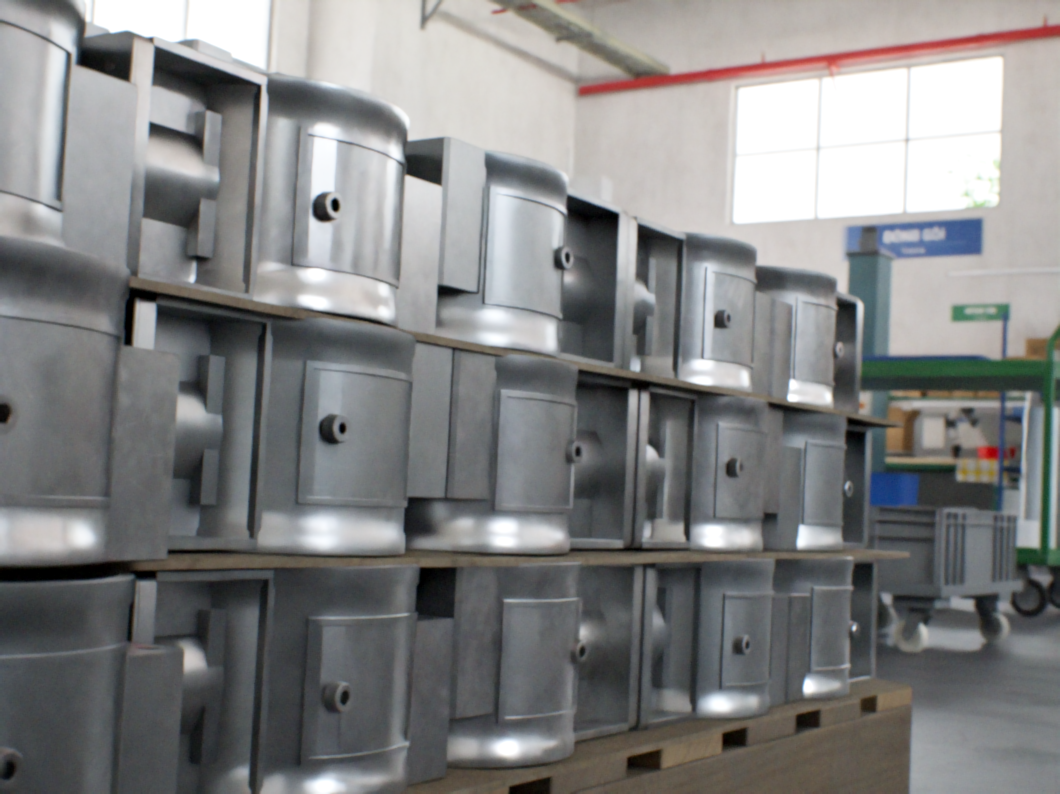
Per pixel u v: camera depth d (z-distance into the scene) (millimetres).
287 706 794
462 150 966
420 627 885
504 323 990
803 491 1386
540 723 969
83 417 621
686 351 1243
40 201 673
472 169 975
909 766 1544
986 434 14745
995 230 14867
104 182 720
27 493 594
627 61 17412
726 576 1220
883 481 10668
